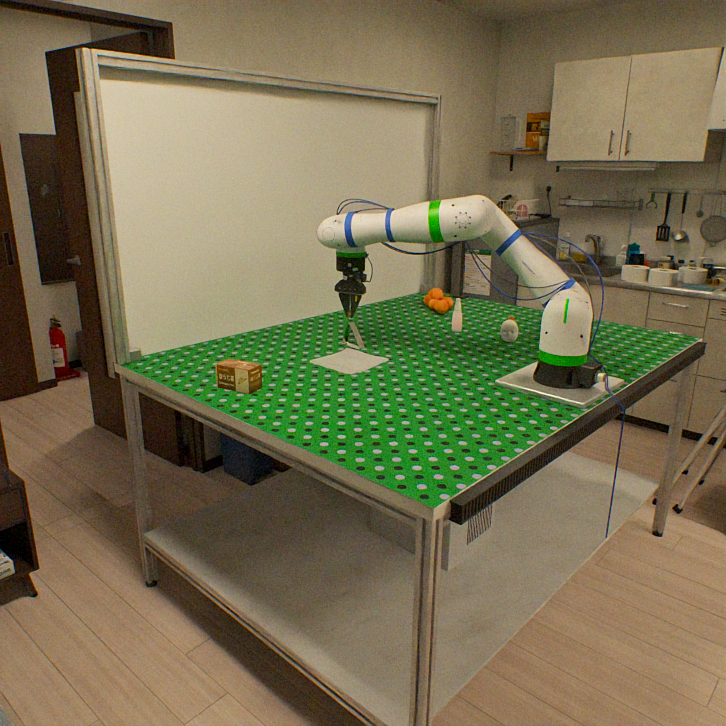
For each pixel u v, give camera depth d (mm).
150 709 1778
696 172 3673
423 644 1315
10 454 3304
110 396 3456
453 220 1784
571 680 1887
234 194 2240
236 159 2216
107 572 2366
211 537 2188
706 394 3363
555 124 3817
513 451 1432
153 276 2078
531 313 2738
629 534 2630
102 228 1887
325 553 2103
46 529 2638
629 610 2184
